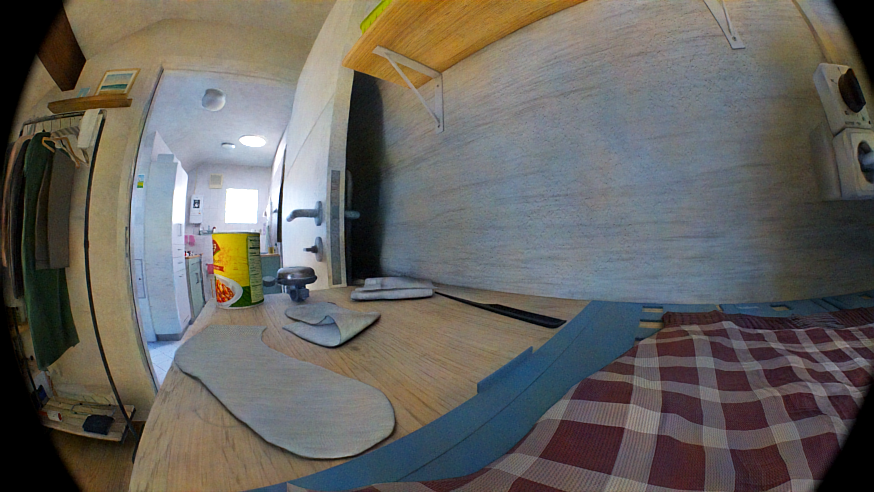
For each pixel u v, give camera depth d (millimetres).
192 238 2733
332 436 78
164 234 1499
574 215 324
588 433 65
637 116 249
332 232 484
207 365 105
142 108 565
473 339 203
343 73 494
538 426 80
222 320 203
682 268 217
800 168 84
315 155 578
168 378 77
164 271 1478
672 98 209
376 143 726
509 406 103
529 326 225
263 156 3321
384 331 226
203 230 2901
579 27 285
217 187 3136
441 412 106
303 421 84
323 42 734
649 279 248
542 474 52
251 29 970
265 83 1188
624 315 207
